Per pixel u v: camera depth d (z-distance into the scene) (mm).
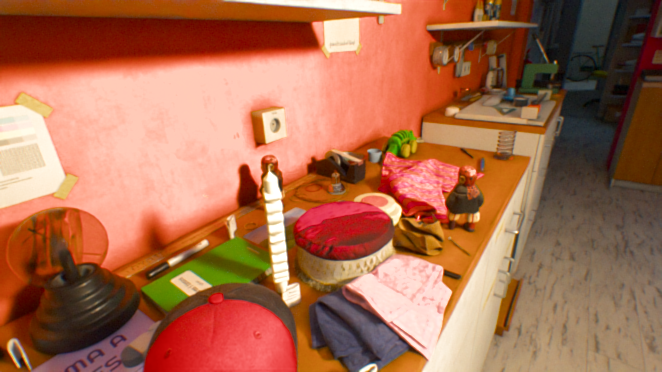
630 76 4954
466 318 707
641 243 2179
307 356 466
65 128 570
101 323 501
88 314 497
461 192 702
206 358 303
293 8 570
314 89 1076
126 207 678
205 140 793
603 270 1951
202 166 801
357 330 463
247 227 803
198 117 767
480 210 832
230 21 783
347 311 485
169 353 313
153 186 714
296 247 715
